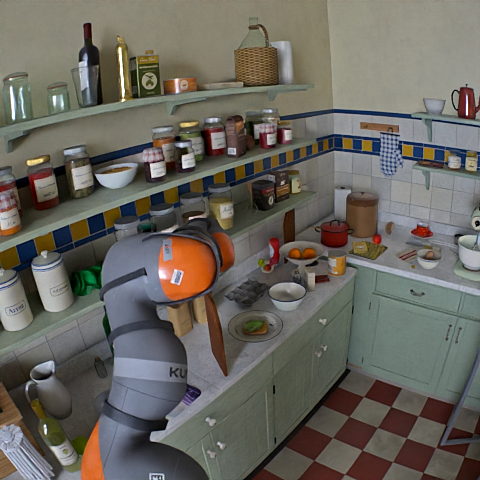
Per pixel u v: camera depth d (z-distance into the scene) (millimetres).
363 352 2281
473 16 1705
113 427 551
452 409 1956
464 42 1816
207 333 1616
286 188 1955
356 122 2499
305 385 1907
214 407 1303
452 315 1790
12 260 1111
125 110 1366
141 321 632
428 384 1998
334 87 2519
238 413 1439
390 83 2246
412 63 2096
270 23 1898
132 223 1250
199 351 1502
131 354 600
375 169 2525
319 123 2458
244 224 1679
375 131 2431
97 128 1290
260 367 1492
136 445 561
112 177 1205
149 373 587
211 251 714
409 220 2443
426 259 1897
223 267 1053
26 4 932
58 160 1195
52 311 1065
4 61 943
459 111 1874
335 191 2594
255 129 1813
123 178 1225
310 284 1867
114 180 1215
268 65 1597
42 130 1121
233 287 1975
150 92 1245
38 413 820
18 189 1090
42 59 1049
